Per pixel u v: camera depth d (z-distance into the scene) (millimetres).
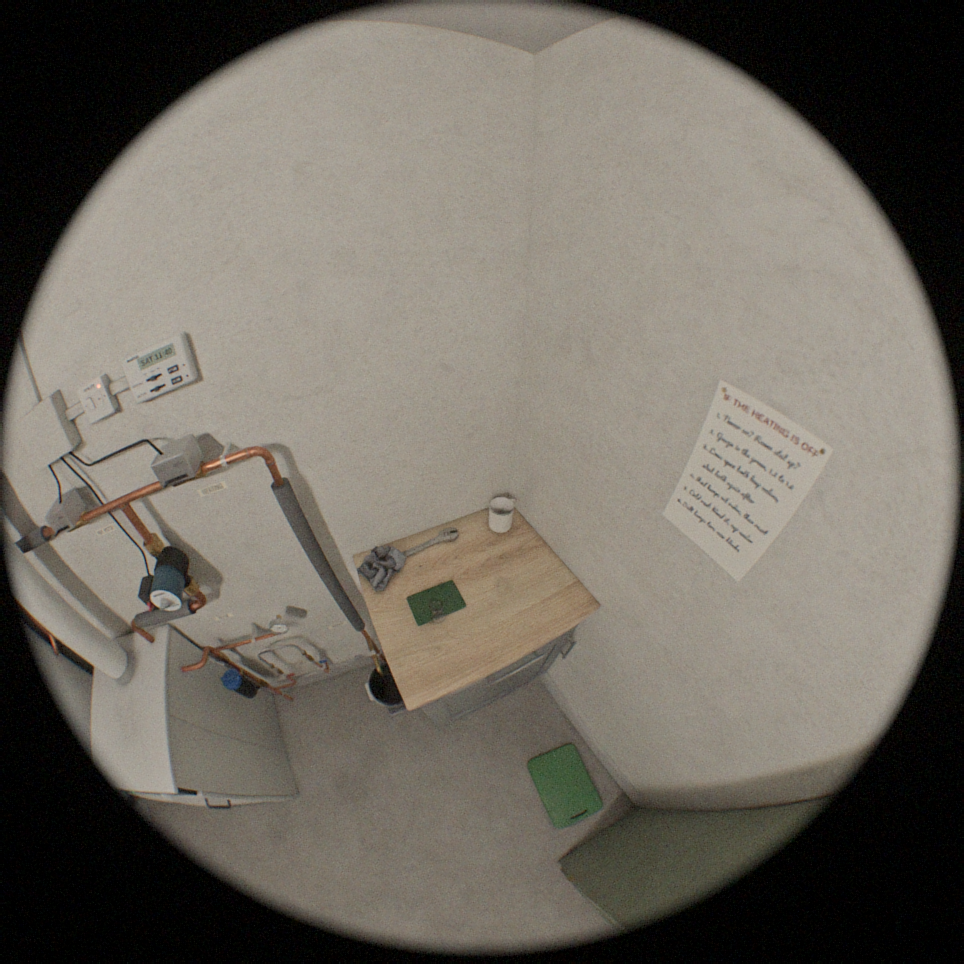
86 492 375
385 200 460
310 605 999
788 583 334
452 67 286
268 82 170
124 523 480
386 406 745
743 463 388
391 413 762
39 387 194
